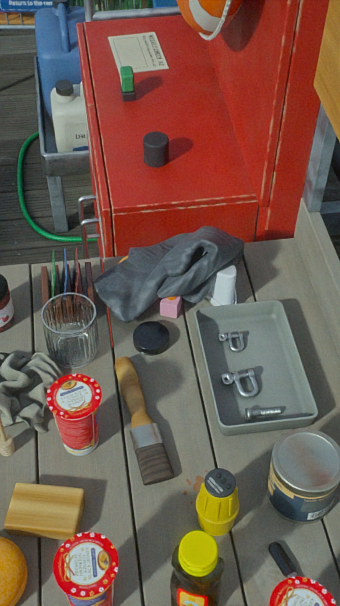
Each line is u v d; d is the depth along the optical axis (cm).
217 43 158.6
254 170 136.9
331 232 276.9
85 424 98.0
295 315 120.9
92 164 180.1
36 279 125.9
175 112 158.4
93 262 128.6
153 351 114.7
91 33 178.1
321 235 120.0
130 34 177.9
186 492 100.7
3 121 296.4
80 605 84.8
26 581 91.8
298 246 130.3
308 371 113.7
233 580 93.3
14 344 116.9
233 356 115.1
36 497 97.2
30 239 253.9
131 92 159.5
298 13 109.2
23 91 309.5
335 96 101.2
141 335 115.9
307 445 95.3
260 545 96.2
